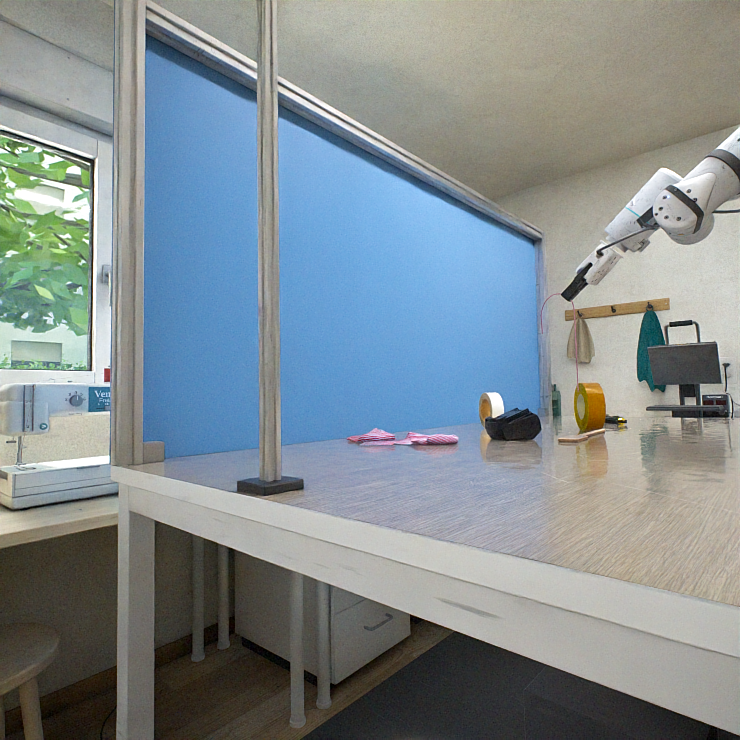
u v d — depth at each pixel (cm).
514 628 34.8
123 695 80.9
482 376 184.2
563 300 323.2
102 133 182.4
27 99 161.5
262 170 61.8
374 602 171.2
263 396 60.1
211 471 75.2
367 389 135.6
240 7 178.2
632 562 32.2
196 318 98.5
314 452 97.5
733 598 26.4
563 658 32.4
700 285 273.6
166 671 173.5
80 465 118.6
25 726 99.5
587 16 185.7
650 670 29.0
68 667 155.5
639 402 291.9
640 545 35.7
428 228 162.3
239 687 163.1
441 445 105.9
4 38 152.8
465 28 190.6
